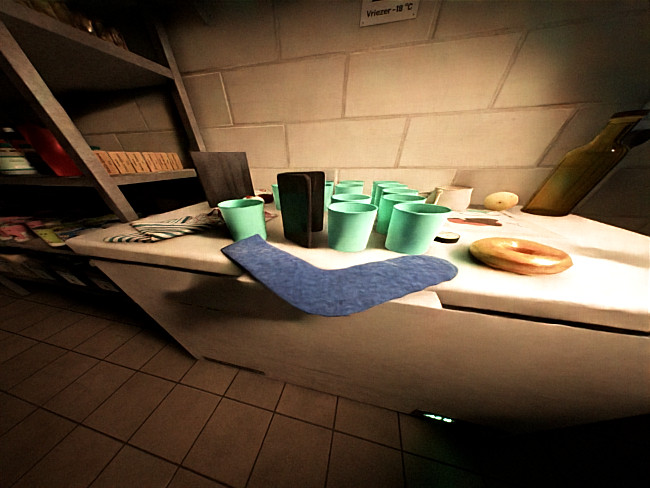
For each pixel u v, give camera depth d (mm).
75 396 736
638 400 307
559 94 509
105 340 963
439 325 300
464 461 564
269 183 872
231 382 774
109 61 524
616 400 321
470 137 608
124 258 387
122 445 607
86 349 919
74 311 1155
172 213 585
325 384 639
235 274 333
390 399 585
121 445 607
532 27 454
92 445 608
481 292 236
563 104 519
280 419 662
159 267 391
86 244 390
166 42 604
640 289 227
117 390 752
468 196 534
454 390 440
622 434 612
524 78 505
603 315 216
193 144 781
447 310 274
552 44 462
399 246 312
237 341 564
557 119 539
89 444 610
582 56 463
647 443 593
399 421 652
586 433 616
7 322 1082
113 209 571
